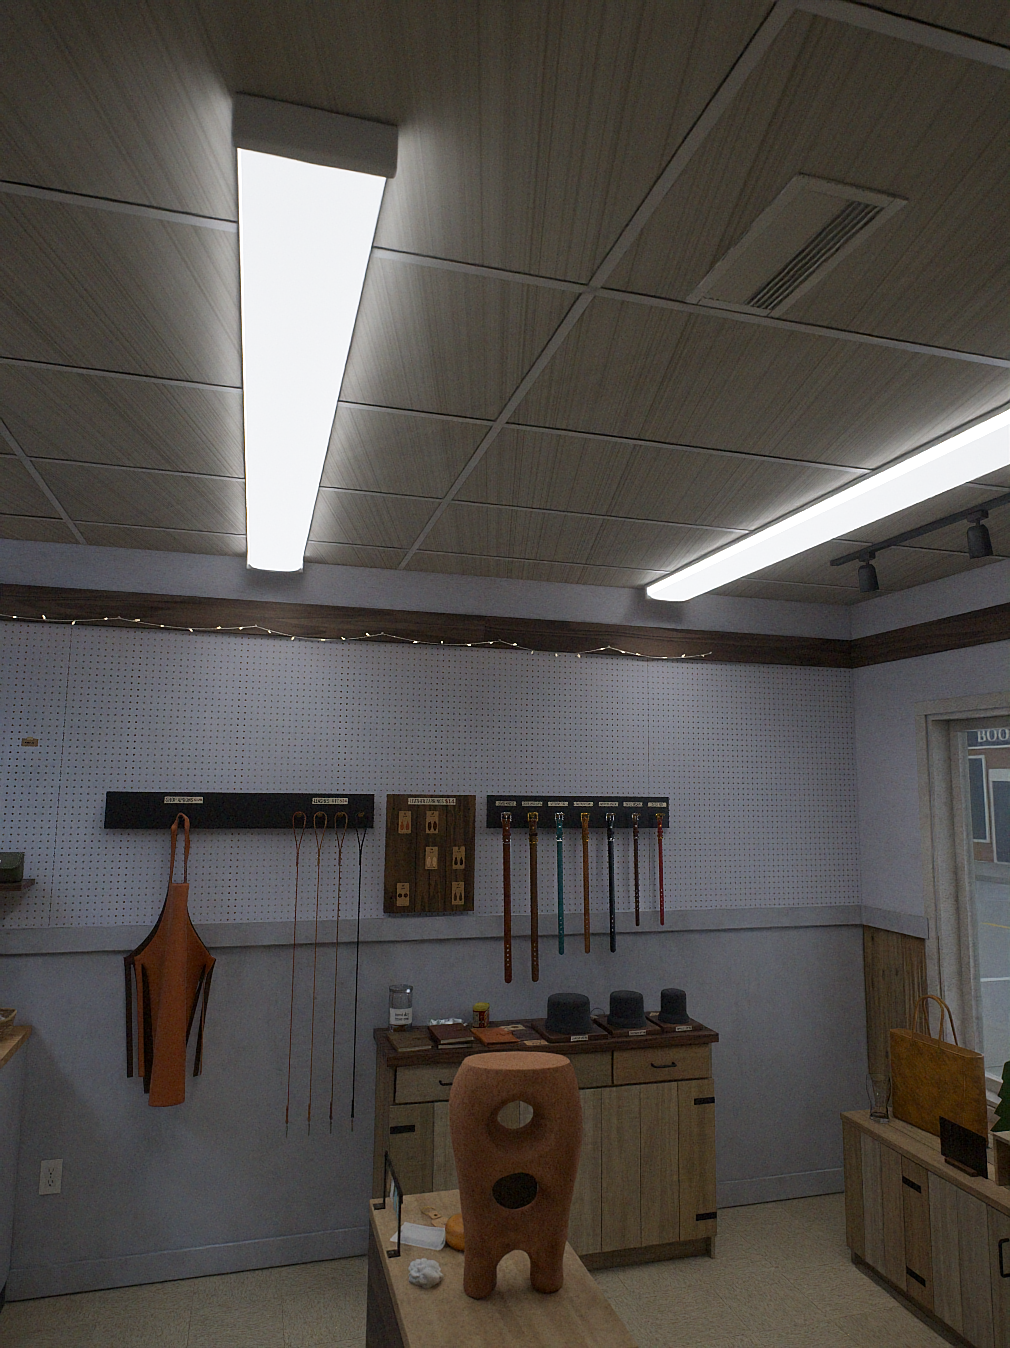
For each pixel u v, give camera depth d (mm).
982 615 3530
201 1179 3266
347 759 3598
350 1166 3414
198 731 3453
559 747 3856
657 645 4022
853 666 4282
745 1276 3268
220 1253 3240
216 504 2901
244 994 3383
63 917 3245
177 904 3180
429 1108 3145
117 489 2764
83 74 1140
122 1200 3187
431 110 1193
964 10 1030
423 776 3676
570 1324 1499
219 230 1459
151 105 1190
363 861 3566
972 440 2173
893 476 2440
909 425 2205
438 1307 1543
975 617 3565
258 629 3541
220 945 3363
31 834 3249
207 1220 3255
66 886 3260
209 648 3524
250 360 1785
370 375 1972
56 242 1497
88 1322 2940
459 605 3808
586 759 3884
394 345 1835
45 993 3199
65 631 3364
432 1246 1745
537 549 3404
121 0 1031
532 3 1028
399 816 3573
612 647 3959
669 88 1150
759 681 4171
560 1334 1472
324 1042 3442
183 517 3049
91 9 1043
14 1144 3041
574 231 1449
